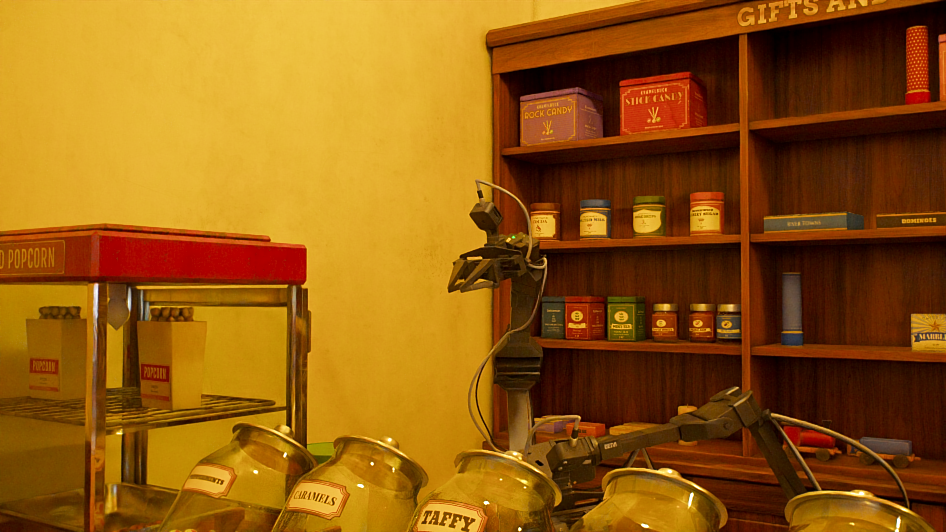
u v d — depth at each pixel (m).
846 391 2.320
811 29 2.395
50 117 1.536
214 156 1.826
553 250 2.651
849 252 2.325
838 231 2.121
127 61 1.662
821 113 2.374
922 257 2.230
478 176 2.626
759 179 2.312
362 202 2.200
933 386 2.208
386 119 2.282
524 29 2.575
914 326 2.072
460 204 2.547
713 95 2.540
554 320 2.666
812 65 2.390
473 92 2.612
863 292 2.304
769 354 2.203
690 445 2.385
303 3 2.044
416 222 2.377
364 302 2.199
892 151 2.275
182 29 1.766
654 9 2.353
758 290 2.288
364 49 2.216
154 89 1.710
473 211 1.630
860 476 2.068
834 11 2.122
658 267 2.618
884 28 2.293
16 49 1.489
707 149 2.543
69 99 1.566
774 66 2.445
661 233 2.462
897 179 2.266
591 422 2.724
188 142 1.773
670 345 2.346
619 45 2.431
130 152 1.664
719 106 2.529
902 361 2.248
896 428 2.252
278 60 1.977
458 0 2.557
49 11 1.538
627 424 2.558
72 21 1.573
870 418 2.286
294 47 2.018
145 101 1.693
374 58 2.247
